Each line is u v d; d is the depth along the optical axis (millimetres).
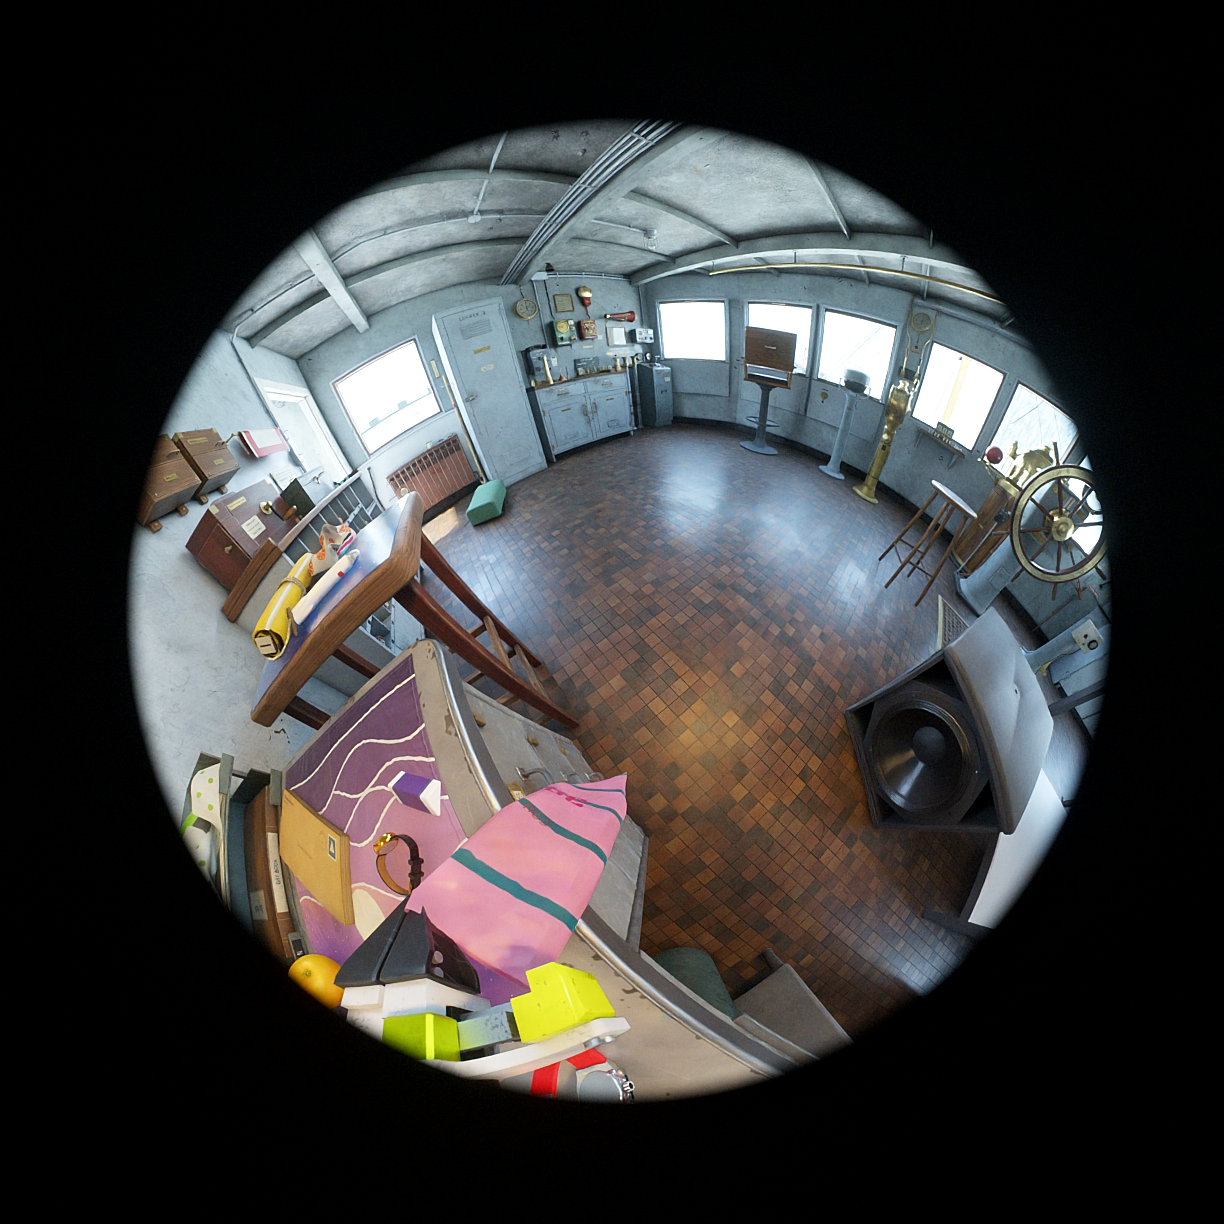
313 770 127
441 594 1404
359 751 153
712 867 502
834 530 1344
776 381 1480
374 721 176
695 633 1034
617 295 1442
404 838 99
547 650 1072
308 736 345
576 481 2033
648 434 2757
